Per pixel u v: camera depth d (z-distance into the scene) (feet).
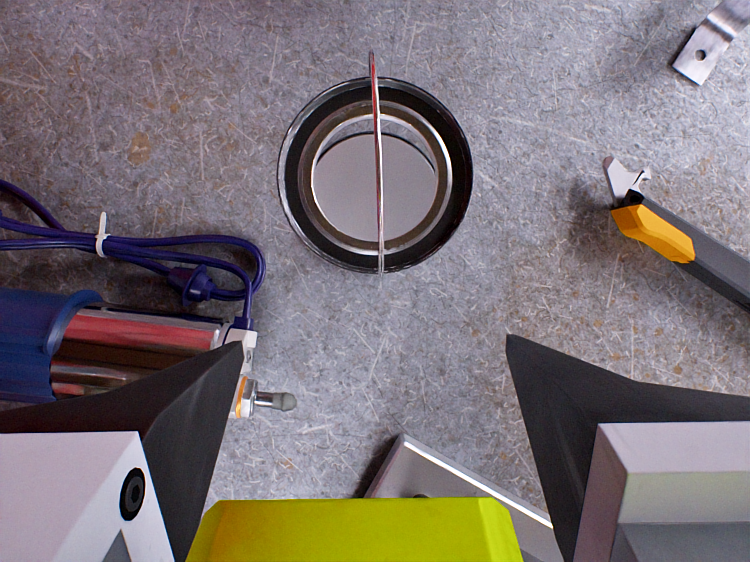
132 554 0.272
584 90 0.888
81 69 0.880
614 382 0.337
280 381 0.894
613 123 0.889
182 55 0.880
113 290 0.890
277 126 0.884
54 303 0.750
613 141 0.890
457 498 0.181
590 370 0.363
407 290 0.893
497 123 0.889
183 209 0.886
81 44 0.879
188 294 0.821
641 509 0.249
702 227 0.894
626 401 0.304
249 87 0.882
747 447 0.252
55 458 0.264
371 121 0.886
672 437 0.260
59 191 0.885
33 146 0.883
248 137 0.884
